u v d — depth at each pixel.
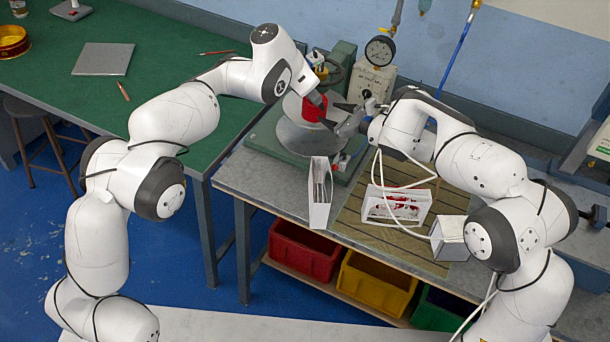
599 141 1.119
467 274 1.258
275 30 1.019
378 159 1.539
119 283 0.856
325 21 1.734
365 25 1.670
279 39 1.021
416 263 1.268
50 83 1.671
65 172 2.244
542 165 1.446
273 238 1.883
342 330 1.316
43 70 1.721
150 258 2.180
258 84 1.029
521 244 0.751
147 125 0.791
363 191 1.435
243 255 1.760
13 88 1.634
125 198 0.787
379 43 1.411
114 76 1.726
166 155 0.818
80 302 0.869
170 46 1.900
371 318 2.066
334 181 1.445
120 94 1.660
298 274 1.977
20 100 2.055
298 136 1.518
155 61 1.818
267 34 1.018
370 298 1.879
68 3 2.030
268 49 1.018
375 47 1.420
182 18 2.023
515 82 1.554
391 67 1.506
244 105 1.675
